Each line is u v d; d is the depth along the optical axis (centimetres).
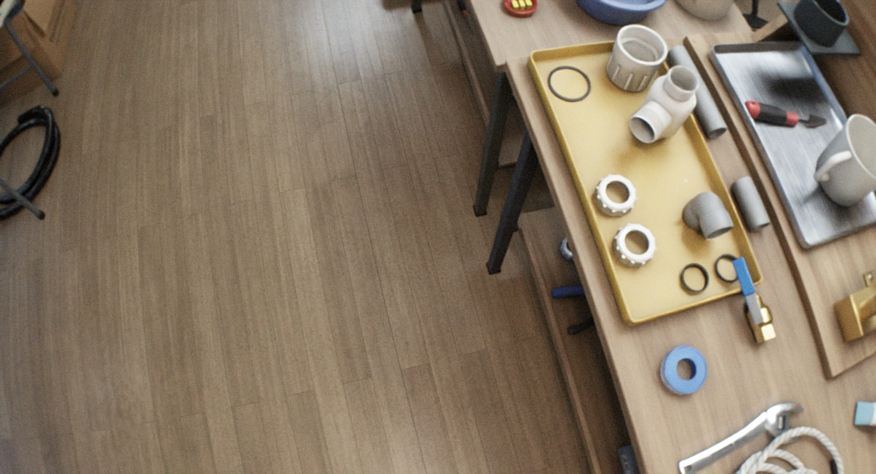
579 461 137.0
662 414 63.5
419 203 159.8
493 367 144.8
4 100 168.9
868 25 62.5
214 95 171.3
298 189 160.4
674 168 74.5
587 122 76.5
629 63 72.7
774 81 79.1
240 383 141.2
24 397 135.3
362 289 150.9
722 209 66.0
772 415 62.4
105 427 134.8
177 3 186.3
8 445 128.9
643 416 63.4
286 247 154.3
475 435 138.8
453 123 169.1
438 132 167.9
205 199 158.7
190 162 162.8
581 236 70.9
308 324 147.2
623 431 110.9
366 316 148.5
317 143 165.7
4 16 114.4
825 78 79.6
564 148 73.1
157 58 176.9
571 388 111.8
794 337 67.0
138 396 138.5
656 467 61.4
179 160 163.0
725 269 69.7
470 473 135.5
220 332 145.6
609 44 79.2
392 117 169.3
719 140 76.8
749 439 61.7
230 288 149.9
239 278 150.9
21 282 147.7
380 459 136.1
